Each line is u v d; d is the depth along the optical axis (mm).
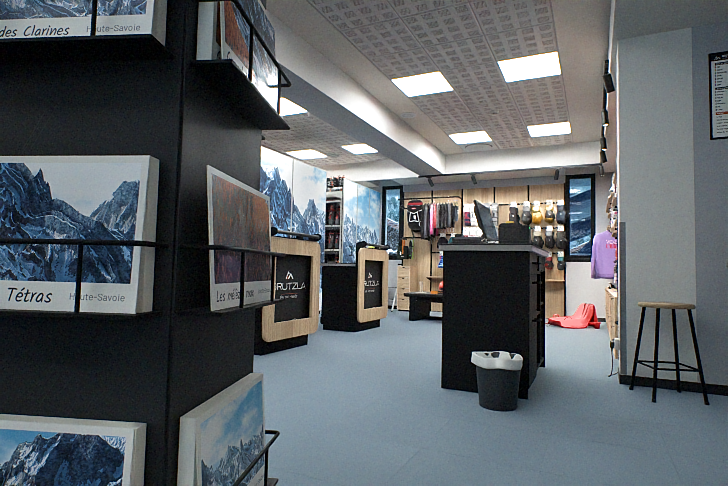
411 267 9423
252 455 436
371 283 6451
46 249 317
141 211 313
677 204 3416
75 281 312
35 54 333
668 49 3501
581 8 3922
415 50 4736
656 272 3447
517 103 6140
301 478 1796
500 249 3093
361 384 3297
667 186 3450
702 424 2578
